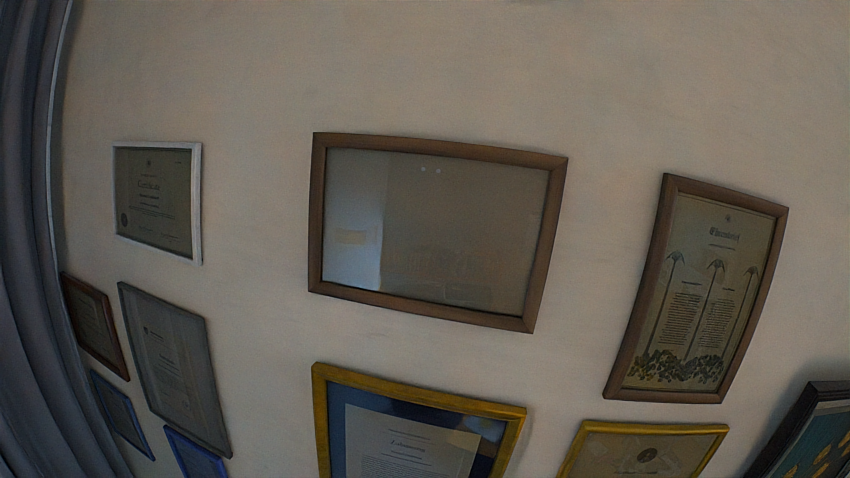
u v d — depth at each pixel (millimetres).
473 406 507
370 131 472
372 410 570
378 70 449
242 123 512
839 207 311
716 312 407
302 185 513
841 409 303
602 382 482
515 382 513
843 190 301
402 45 433
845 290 330
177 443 795
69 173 680
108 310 721
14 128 467
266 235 548
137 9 510
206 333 641
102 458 829
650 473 489
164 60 521
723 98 347
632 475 497
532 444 535
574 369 487
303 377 603
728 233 378
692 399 433
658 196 406
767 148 342
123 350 769
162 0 492
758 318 378
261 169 523
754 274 378
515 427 502
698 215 385
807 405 325
